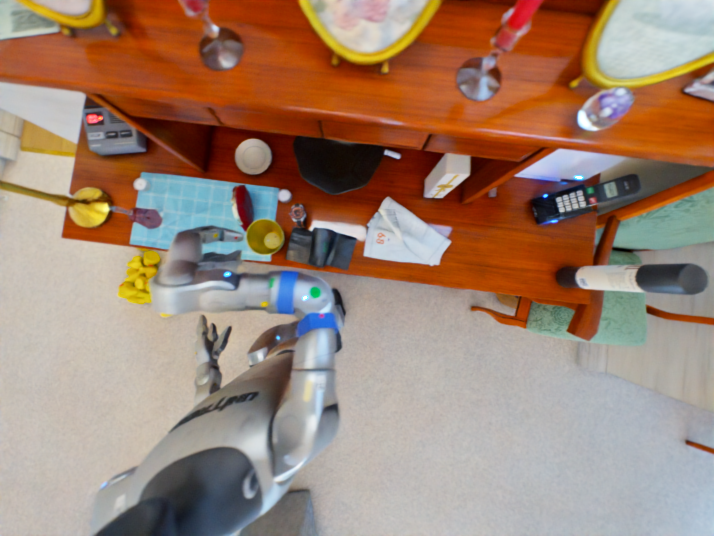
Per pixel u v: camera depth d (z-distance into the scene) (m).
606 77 0.294
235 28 0.324
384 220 0.633
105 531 0.190
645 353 1.070
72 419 1.366
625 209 0.680
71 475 1.353
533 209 0.631
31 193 0.510
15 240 1.409
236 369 1.371
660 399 1.351
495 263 0.629
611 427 1.346
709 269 0.910
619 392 1.354
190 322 1.384
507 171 0.447
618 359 1.171
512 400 1.356
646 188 0.860
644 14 0.239
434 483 1.340
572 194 0.557
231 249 0.634
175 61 0.322
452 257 0.630
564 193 0.586
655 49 0.261
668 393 0.980
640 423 1.346
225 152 0.645
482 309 1.276
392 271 0.630
